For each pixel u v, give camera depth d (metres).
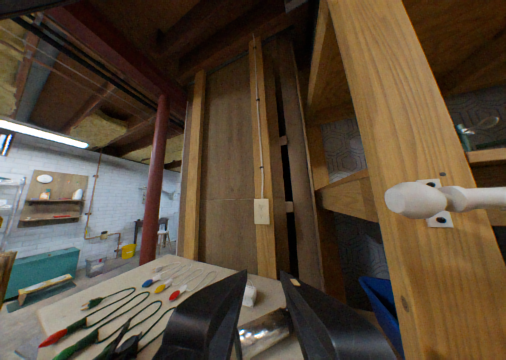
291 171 0.645
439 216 0.147
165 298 0.403
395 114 0.182
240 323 0.315
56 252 1.701
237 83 0.854
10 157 1.537
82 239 2.046
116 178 2.555
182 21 0.790
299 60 0.868
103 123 1.538
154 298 0.402
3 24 0.651
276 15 0.676
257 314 0.340
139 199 2.928
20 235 1.553
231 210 0.714
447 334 0.132
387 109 0.187
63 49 0.747
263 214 0.514
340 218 0.725
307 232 0.571
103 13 0.612
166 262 0.653
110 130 1.688
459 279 0.135
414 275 0.150
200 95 0.899
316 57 0.436
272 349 0.255
